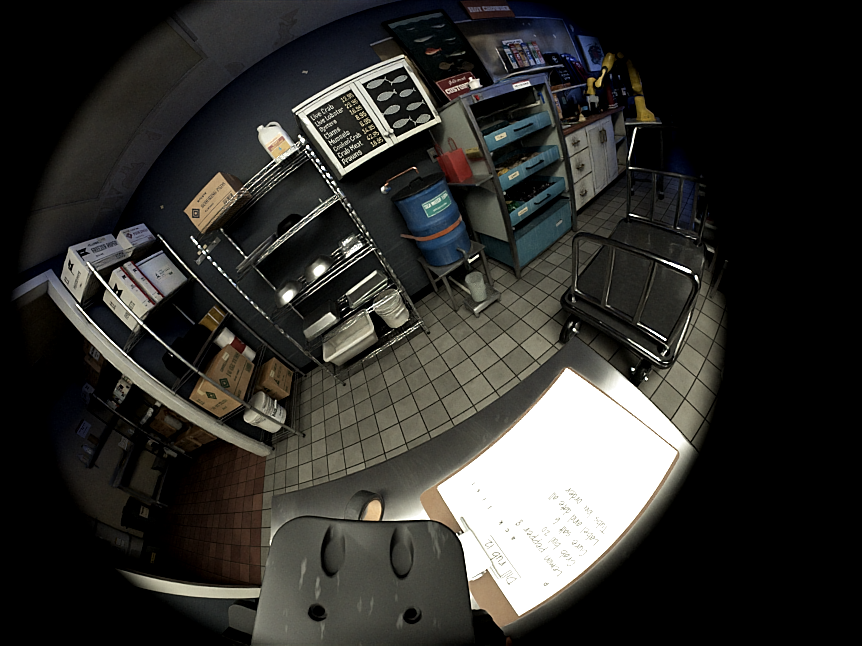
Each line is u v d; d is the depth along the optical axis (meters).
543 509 0.146
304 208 1.438
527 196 1.322
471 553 0.148
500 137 0.946
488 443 0.257
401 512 0.244
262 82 0.887
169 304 1.411
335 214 1.508
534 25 0.647
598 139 0.992
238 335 1.837
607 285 0.569
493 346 1.255
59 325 0.808
